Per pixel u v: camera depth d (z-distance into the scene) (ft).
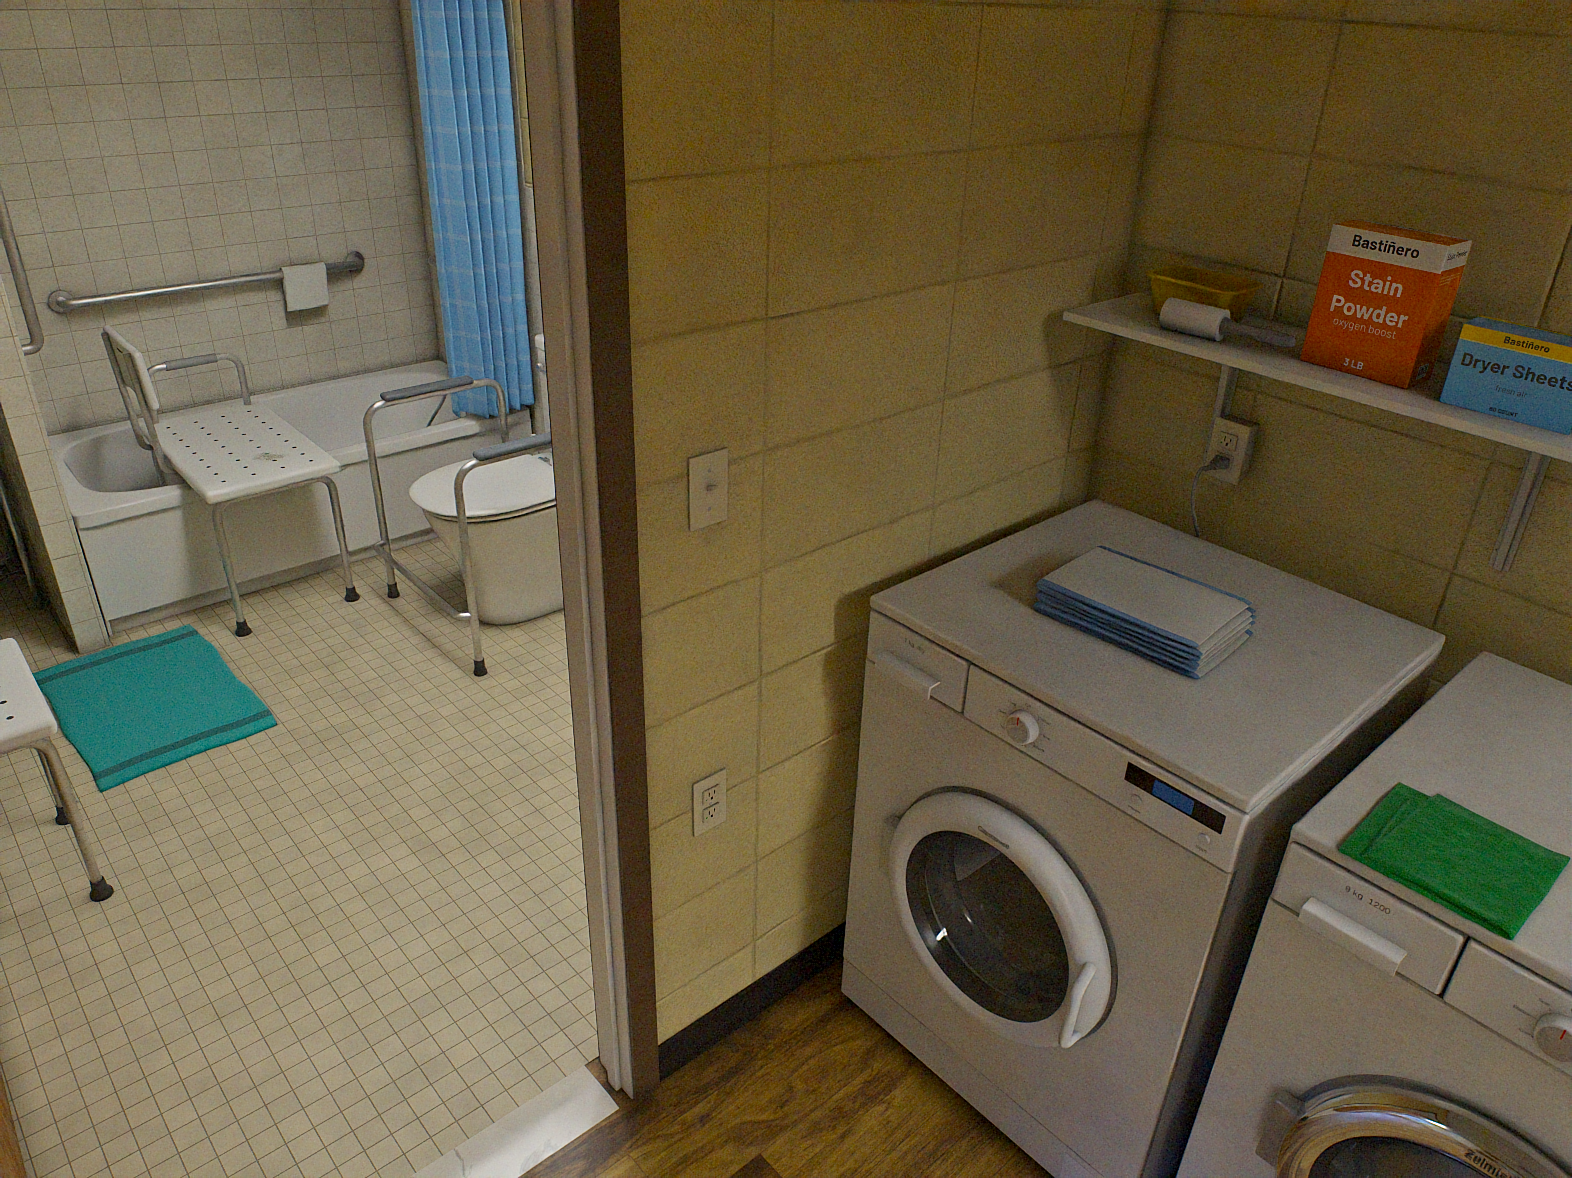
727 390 5.136
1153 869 5.120
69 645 11.010
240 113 12.311
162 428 11.841
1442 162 5.493
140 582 11.143
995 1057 6.448
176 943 7.722
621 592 5.115
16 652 7.952
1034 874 5.506
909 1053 7.170
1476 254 5.504
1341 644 5.758
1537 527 5.666
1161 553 6.621
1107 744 5.088
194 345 12.910
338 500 11.459
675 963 6.565
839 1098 6.860
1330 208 5.963
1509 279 5.428
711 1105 6.786
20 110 10.962
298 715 10.131
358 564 12.715
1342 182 5.877
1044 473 7.260
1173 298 6.054
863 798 6.658
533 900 8.226
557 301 4.533
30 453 9.922
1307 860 4.474
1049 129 5.977
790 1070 7.027
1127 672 5.452
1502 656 5.984
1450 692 5.388
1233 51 6.093
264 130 12.542
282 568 12.109
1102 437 7.508
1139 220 6.826
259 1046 7.012
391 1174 6.297
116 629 11.244
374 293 14.118
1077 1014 5.421
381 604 11.941
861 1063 7.091
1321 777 5.216
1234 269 6.469
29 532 11.157
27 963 7.504
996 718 5.582
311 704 10.289
